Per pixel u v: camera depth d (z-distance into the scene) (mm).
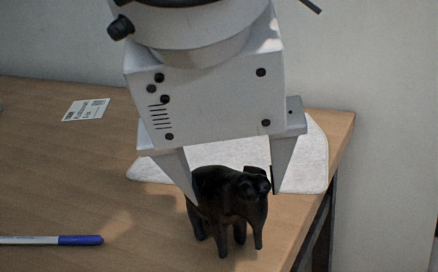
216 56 245
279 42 254
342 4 691
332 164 601
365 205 815
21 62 1032
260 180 393
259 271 416
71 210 523
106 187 567
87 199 543
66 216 512
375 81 718
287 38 749
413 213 782
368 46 700
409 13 657
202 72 261
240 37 247
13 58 1038
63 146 683
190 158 622
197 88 271
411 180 759
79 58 954
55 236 479
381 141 754
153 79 263
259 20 268
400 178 766
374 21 682
